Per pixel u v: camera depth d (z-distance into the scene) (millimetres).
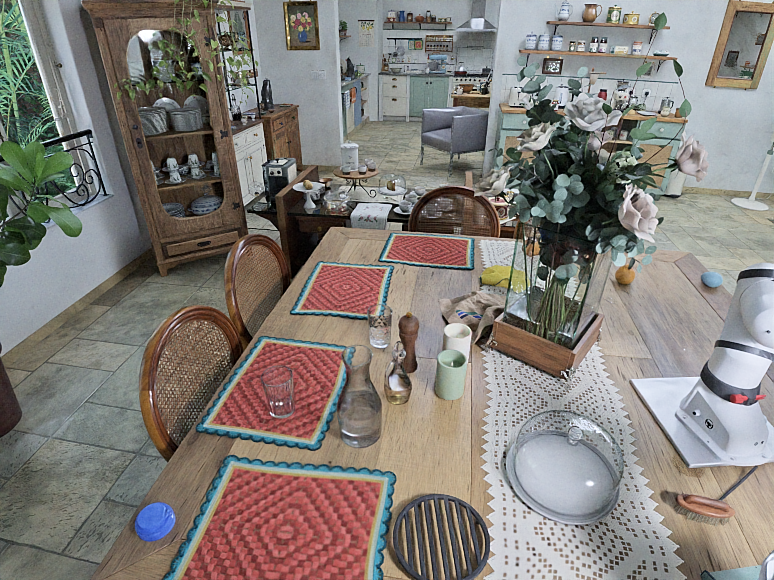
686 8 4217
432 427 1045
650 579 736
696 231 4100
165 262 3229
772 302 802
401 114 8786
